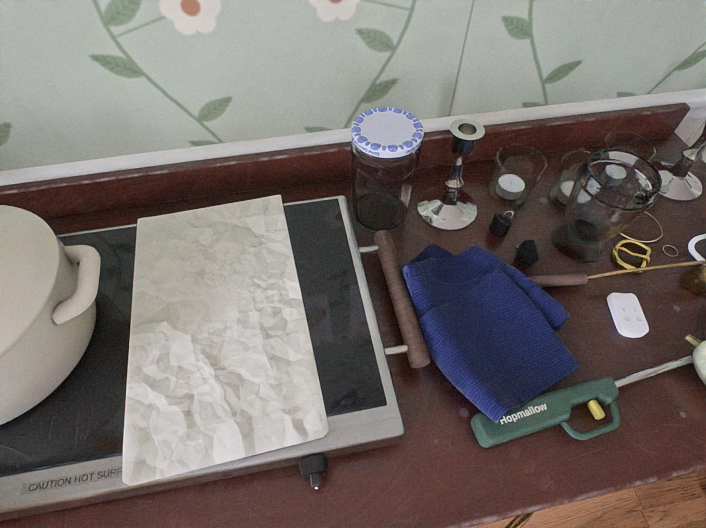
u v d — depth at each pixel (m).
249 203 0.562
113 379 0.421
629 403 0.457
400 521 0.393
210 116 0.592
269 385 0.416
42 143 0.575
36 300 0.360
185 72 0.536
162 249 0.516
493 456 0.426
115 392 0.413
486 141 0.657
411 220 0.614
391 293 0.497
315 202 0.564
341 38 0.539
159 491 0.408
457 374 0.438
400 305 0.481
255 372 0.424
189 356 0.434
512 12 0.553
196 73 0.540
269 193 0.647
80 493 0.364
